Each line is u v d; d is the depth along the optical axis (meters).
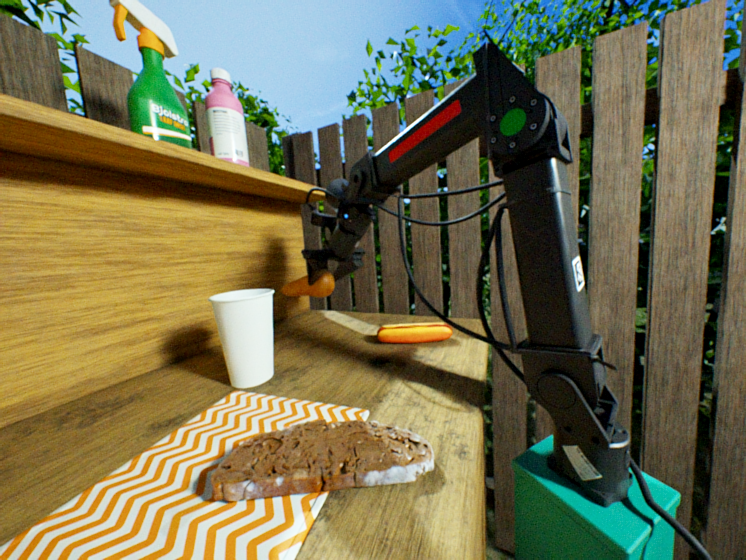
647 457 0.639
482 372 0.375
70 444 0.280
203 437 0.274
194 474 0.228
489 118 0.260
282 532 0.176
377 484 0.205
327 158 0.927
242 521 0.185
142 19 0.390
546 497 0.262
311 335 0.591
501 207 0.277
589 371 0.233
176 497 0.207
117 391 0.390
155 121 0.393
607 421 0.252
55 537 0.182
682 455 0.610
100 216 0.398
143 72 0.395
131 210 0.432
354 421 0.263
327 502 0.197
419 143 0.345
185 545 0.172
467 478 0.209
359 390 0.349
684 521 0.624
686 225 0.561
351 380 0.377
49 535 0.184
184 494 0.209
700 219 0.551
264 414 0.307
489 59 0.254
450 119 0.310
